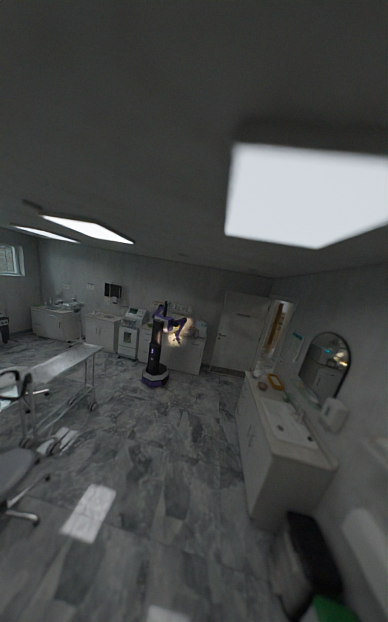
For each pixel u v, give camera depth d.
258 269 2.246
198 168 0.479
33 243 3.418
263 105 0.289
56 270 3.581
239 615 0.908
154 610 0.879
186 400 2.461
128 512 1.217
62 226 1.768
